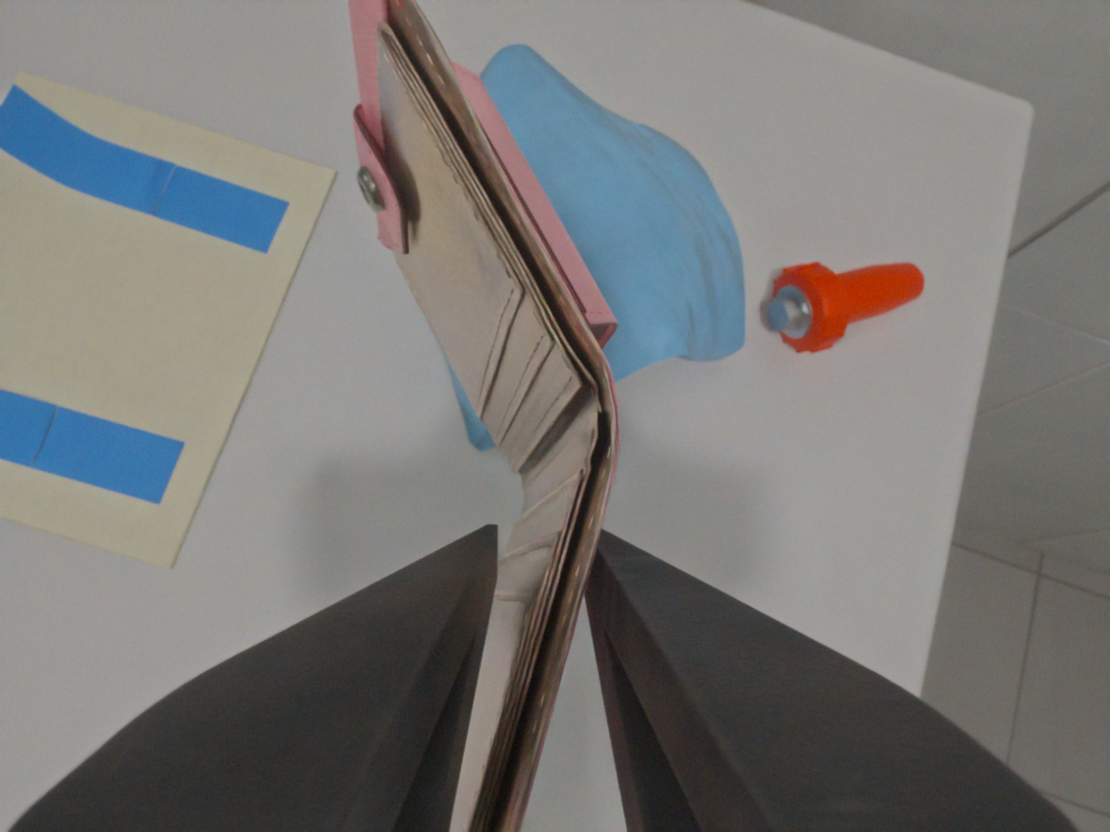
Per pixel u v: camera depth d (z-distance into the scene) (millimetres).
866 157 374
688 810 88
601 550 108
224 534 305
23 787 278
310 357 325
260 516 308
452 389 328
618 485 325
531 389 139
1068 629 1207
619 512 322
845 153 374
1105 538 1078
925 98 386
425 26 115
